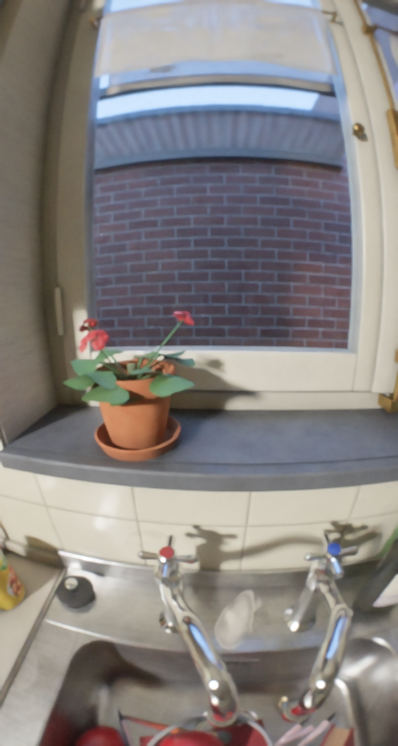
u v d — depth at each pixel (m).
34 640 0.256
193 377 0.452
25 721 0.133
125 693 0.281
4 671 0.193
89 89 0.311
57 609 0.318
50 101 0.323
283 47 0.229
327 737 0.123
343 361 0.421
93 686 0.259
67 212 0.387
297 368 0.432
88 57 0.283
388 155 0.298
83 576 0.377
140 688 0.294
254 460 0.324
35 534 0.396
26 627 0.274
